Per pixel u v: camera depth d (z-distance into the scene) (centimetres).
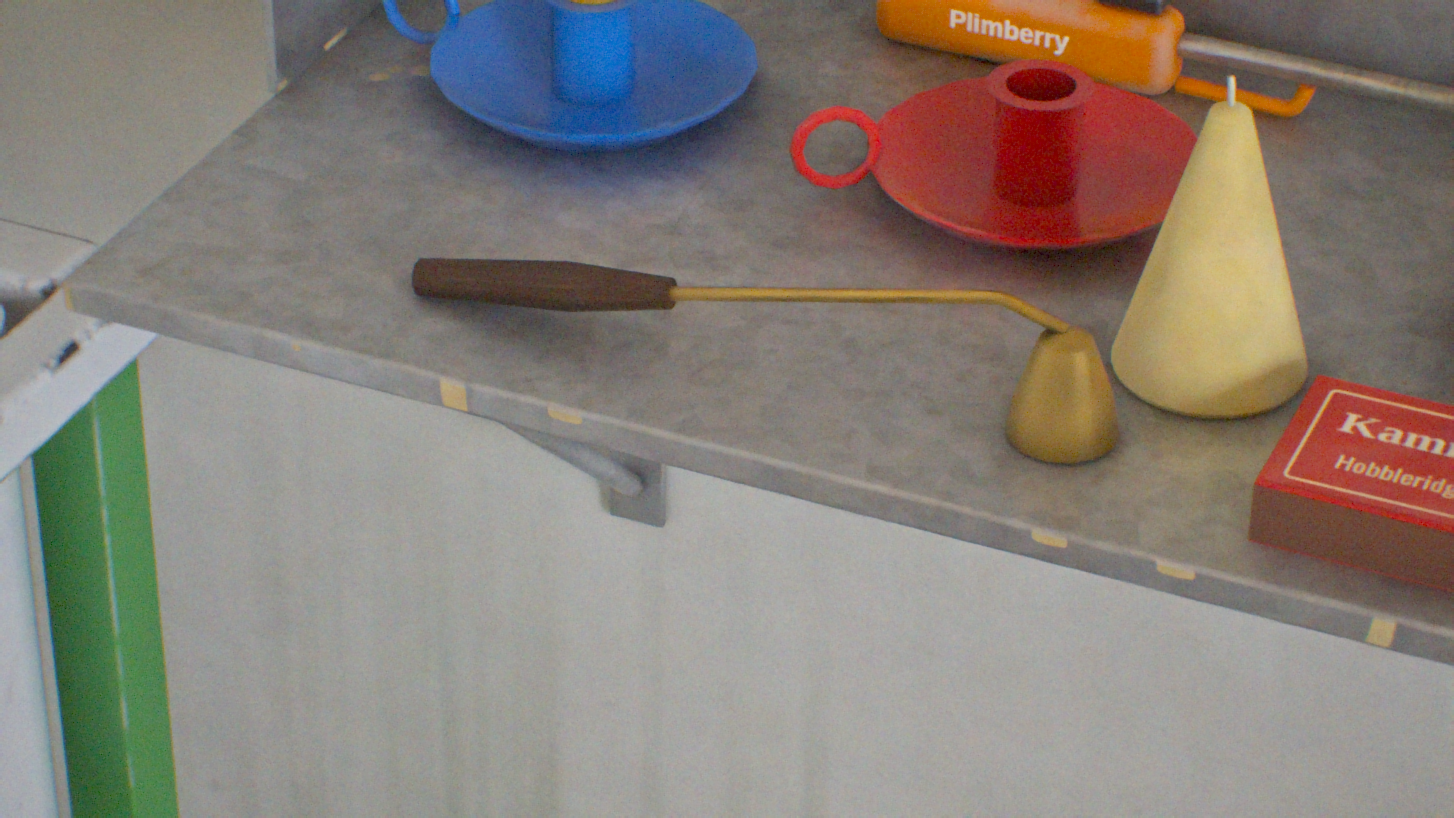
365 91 130.4
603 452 154.3
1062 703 151.0
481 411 115.3
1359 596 106.2
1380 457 108.4
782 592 154.1
